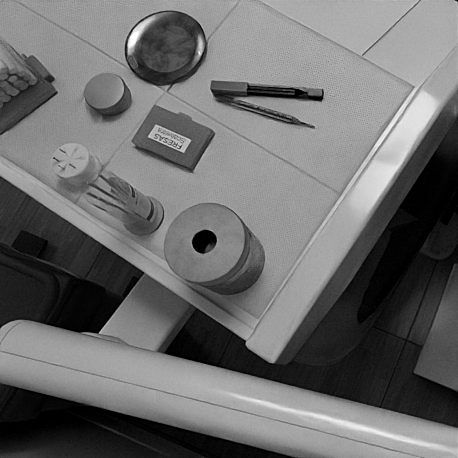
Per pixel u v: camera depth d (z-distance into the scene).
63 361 0.566
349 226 0.661
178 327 0.742
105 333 0.722
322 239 0.656
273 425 0.555
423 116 0.702
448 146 1.237
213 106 0.704
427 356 1.614
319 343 1.202
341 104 0.710
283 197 0.674
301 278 0.643
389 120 0.705
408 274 1.796
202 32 0.724
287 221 0.666
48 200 0.662
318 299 0.647
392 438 0.555
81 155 0.650
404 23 0.784
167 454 1.543
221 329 1.734
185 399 0.559
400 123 0.699
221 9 0.742
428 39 0.776
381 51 0.743
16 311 1.075
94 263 1.778
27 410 1.108
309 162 0.687
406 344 1.737
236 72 0.718
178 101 0.704
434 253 1.782
